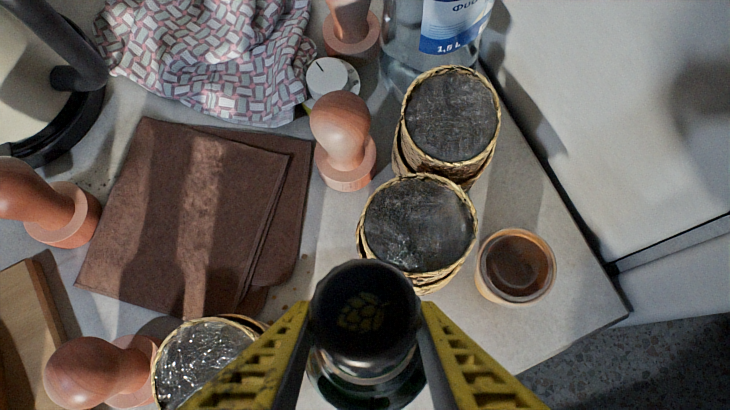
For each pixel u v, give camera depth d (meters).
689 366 1.279
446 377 0.100
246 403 0.092
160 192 0.492
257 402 0.087
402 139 0.441
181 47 0.514
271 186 0.492
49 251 0.486
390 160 0.508
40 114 0.475
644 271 0.435
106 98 0.532
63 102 0.492
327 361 0.167
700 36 0.282
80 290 0.475
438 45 0.407
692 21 0.283
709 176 0.319
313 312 0.127
